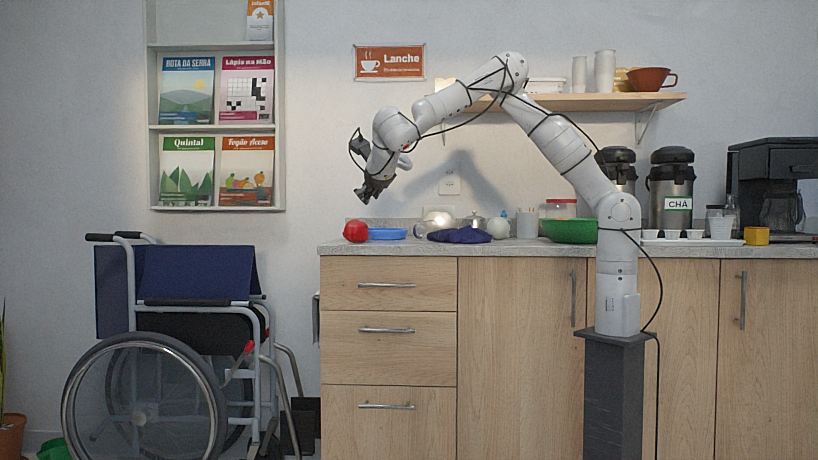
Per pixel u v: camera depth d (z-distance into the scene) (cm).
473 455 167.1
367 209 212.3
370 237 186.6
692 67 202.0
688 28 201.4
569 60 204.6
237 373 188.2
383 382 167.6
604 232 126.1
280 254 215.3
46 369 223.9
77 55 216.1
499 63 127.6
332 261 166.5
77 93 216.9
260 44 202.8
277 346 204.6
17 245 221.8
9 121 219.2
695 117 202.9
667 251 157.3
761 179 185.0
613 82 197.9
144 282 193.4
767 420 161.1
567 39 204.2
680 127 203.4
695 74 202.1
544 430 165.3
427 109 123.7
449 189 208.7
